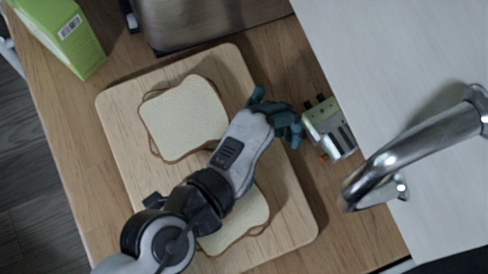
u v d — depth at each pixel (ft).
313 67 3.165
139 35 3.205
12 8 2.929
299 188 2.946
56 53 3.049
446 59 0.792
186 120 2.939
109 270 2.218
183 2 2.692
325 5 1.175
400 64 0.940
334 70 1.281
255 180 2.913
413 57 0.886
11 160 6.095
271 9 3.036
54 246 5.885
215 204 2.407
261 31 3.214
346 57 1.174
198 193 2.362
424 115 0.928
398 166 0.768
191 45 3.109
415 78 0.907
